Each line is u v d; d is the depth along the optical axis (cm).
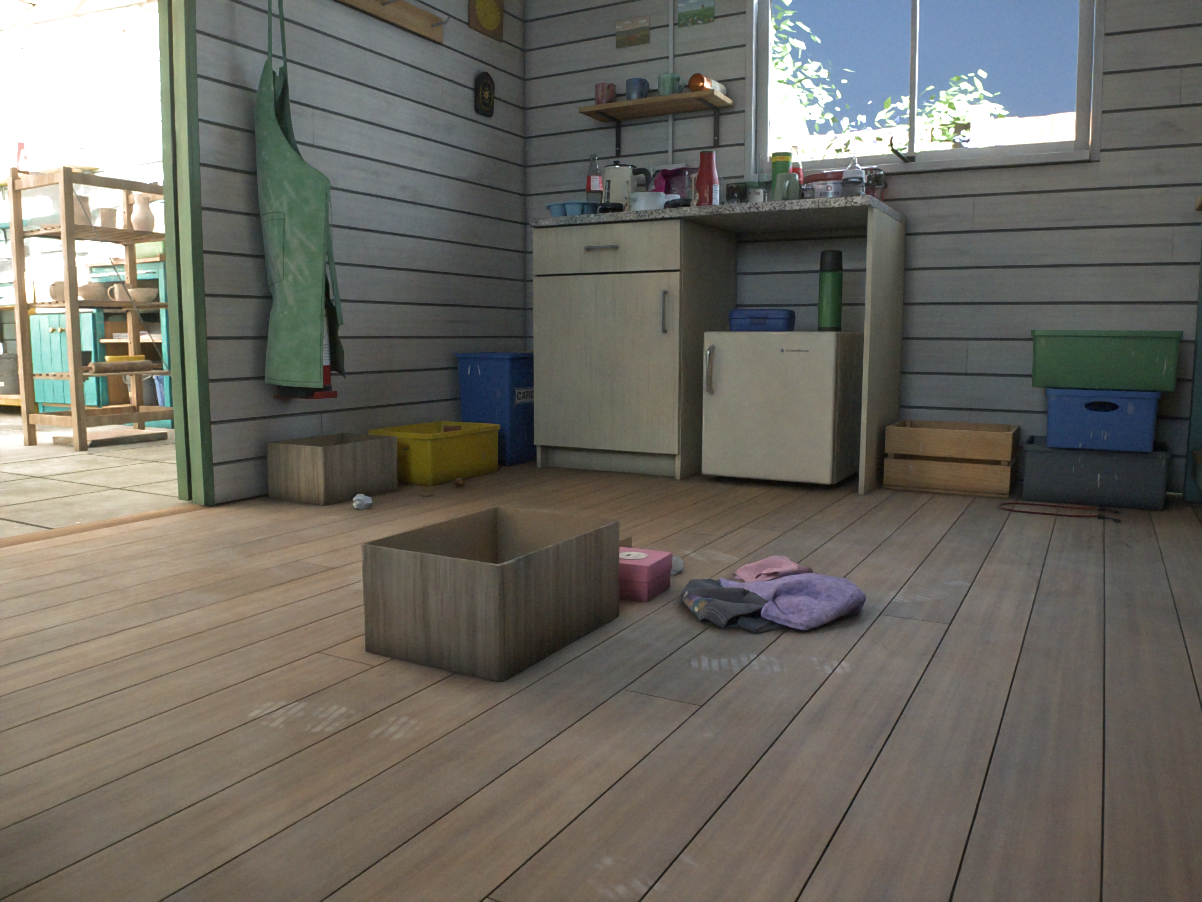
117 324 515.2
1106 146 280.4
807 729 112.3
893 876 80.8
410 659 135.5
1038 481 268.5
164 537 218.9
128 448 395.2
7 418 545.0
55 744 106.1
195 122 245.3
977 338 306.3
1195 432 264.0
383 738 109.5
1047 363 264.5
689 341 309.7
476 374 342.7
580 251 316.8
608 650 141.2
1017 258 297.1
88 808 91.5
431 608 132.3
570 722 114.5
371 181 306.4
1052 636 146.5
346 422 304.0
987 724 113.0
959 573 186.6
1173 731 109.8
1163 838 85.8
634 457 323.4
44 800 92.9
